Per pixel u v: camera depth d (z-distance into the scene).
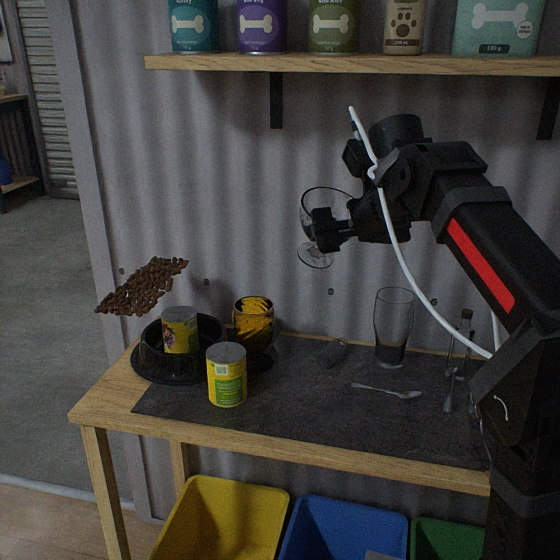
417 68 0.825
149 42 1.087
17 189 5.147
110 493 1.130
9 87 4.683
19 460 2.016
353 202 0.700
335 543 1.537
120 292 1.044
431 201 0.519
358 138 0.694
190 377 1.104
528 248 0.435
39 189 5.016
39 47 4.424
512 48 0.841
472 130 1.007
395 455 0.917
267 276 1.265
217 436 0.965
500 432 0.425
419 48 0.875
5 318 2.979
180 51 0.942
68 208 4.719
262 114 1.098
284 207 1.162
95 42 1.102
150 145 1.175
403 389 1.081
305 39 1.016
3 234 4.148
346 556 1.546
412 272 1.162
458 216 0.477
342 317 1.249
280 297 1.263
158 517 1.771
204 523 1.631
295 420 0.998
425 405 1.036
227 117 1.118
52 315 3.007
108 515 1.154
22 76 4.608
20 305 3.114
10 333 2.835
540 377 0.378
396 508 1.487
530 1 0.810
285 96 1.058
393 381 1.105
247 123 1.099
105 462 1.095
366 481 1.460
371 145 0.631
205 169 1.173
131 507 1.817
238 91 1.077
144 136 1.165
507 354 0.404
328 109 1.055
